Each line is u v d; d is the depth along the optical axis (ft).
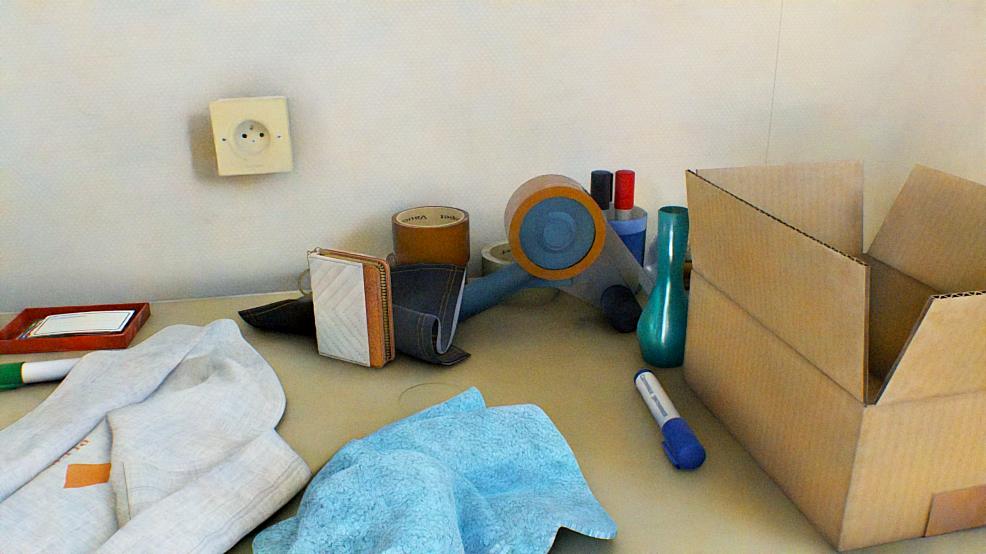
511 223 2.608
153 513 1.727
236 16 2.886
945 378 1.570
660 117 3.289
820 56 3.308
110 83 2.894
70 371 2.460
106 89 2.899
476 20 3.032
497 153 3.230
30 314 2.940
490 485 1.883
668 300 2.469
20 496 1.830
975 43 3.402
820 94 3.368
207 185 3.084
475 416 1.926
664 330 2.475
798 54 3.289
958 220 2.134
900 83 3.411
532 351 2.663
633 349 2.665
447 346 2.654
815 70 3.326
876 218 3.629
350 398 2.387
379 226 3.257
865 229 3.640
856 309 1.532
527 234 2.638
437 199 3.257
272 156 2.956
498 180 3.271
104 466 1.978
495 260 3.011
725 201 1.985
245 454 1.895
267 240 3.201
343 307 2.542
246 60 2.946
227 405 2.186
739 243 1.964
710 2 3.153
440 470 1.645
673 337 2.474
